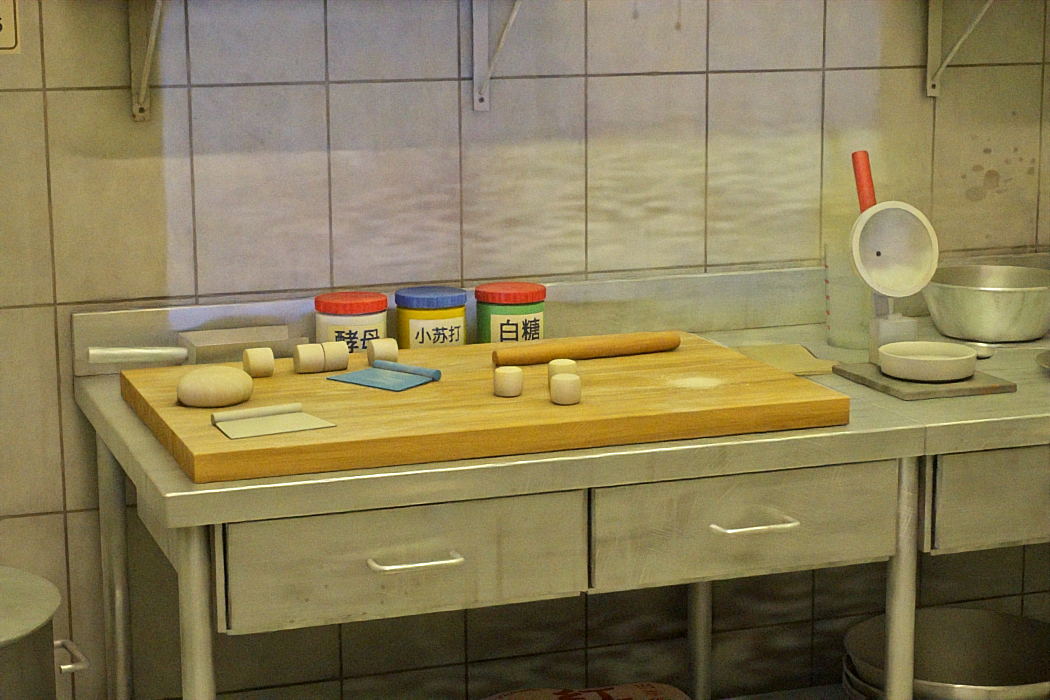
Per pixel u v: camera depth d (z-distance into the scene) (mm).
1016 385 2787
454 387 2665
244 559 2339
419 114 3060
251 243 3009
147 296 2971
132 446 2508
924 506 2654
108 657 2977
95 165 2914
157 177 2946
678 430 2516
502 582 2451
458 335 2988
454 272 3121
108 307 2955
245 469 2340
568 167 3154
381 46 3023
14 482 2952
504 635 3253
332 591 2381
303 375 2752
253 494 2317
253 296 3023
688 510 2518
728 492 2533
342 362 2770
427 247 3100
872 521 2609
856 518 2600
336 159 3030
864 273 2879
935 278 3285
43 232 2906
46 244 2910
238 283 3012
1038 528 2696
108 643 2973
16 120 2867
